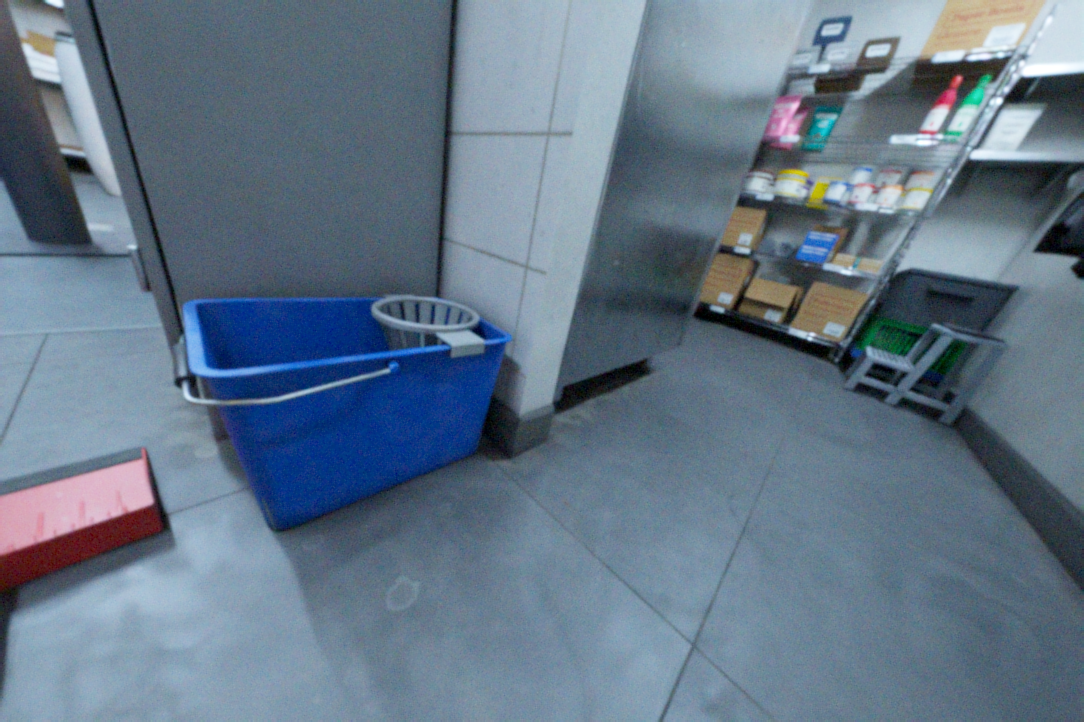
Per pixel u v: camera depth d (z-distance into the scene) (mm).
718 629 457
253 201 486
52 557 363
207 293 492
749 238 2393
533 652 389
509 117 541
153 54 378
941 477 1015
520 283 595
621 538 564
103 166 2367
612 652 406
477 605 423
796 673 426
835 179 2226
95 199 2226
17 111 1118
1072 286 1264
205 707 300
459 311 650
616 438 846
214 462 538
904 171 2114
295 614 376
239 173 464
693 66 633
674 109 647
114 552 396
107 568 380
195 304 447
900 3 2003
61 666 305
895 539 707
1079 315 1143
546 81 481
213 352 475
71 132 3290
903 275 1828
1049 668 505
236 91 432
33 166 1177
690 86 653
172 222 439
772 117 2213
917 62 1719
